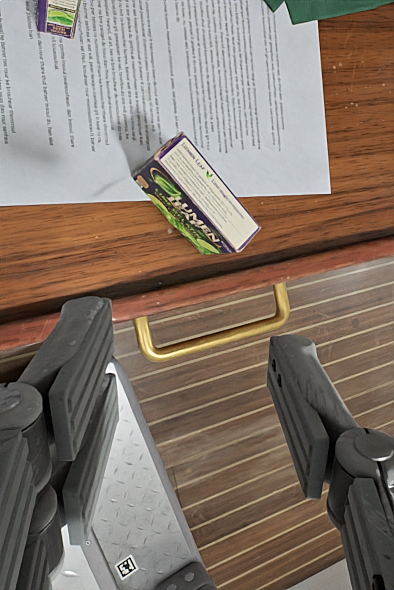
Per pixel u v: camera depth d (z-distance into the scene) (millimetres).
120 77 354
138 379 1179
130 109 358
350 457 92
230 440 1283
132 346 1172
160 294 345
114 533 919
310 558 1394
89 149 347
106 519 912
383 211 457
